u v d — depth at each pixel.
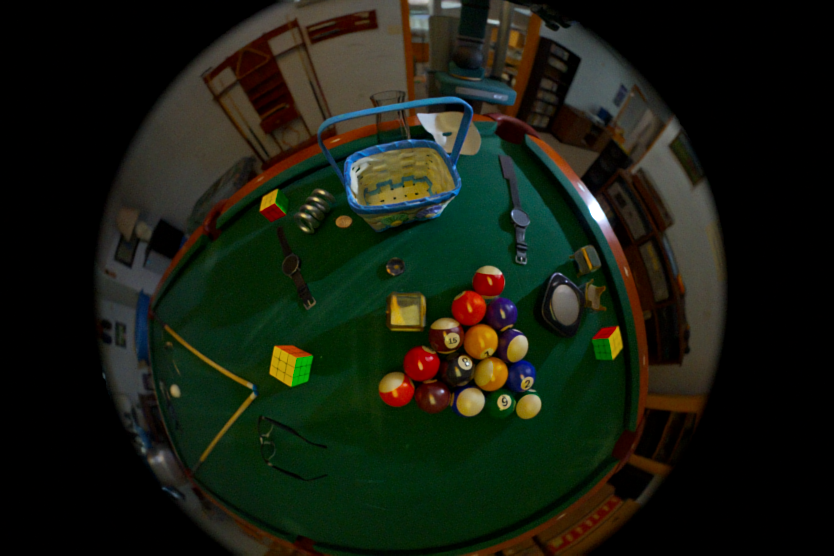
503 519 0.174
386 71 0.860
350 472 0.246
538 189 0.380
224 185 0.947
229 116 0.560
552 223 0.353
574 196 0.328
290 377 0.247
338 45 0.456
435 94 0.513
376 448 0.262
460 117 0.359
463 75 0.352
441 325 0.264
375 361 0.304
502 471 0.230
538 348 0.292
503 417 0.223
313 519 0.187
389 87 1.047
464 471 0.239
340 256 0.354
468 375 0.241
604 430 0.210
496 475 0.228
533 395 0.230
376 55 0.663
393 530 0.187
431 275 0.335
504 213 0.362
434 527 0.188
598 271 0.318
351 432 0.272
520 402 0.234
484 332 0.256
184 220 1.080
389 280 0.337
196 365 0.305
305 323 0.325
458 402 0.237
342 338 0.316
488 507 0.199
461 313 0.269
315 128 1.239
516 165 0.404
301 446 0.261
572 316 0.262
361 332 0.317
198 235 0.384
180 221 1.031
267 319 0.331
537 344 0.294
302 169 0.385
